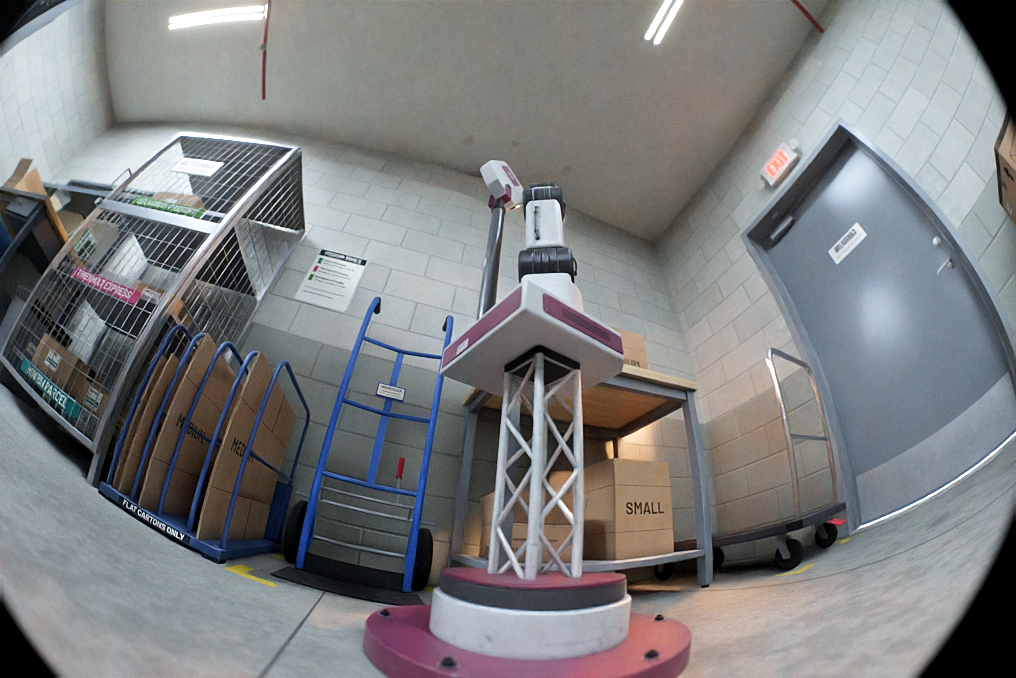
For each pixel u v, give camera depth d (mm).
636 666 232
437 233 2292
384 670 263
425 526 1263
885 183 941
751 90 1786
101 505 352
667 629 356
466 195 2661
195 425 774
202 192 1636
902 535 304
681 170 2558
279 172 1329
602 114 2294
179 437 633
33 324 553
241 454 775
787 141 1628
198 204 1247
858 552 436
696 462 1137
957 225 409
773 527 784
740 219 2118
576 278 2479
